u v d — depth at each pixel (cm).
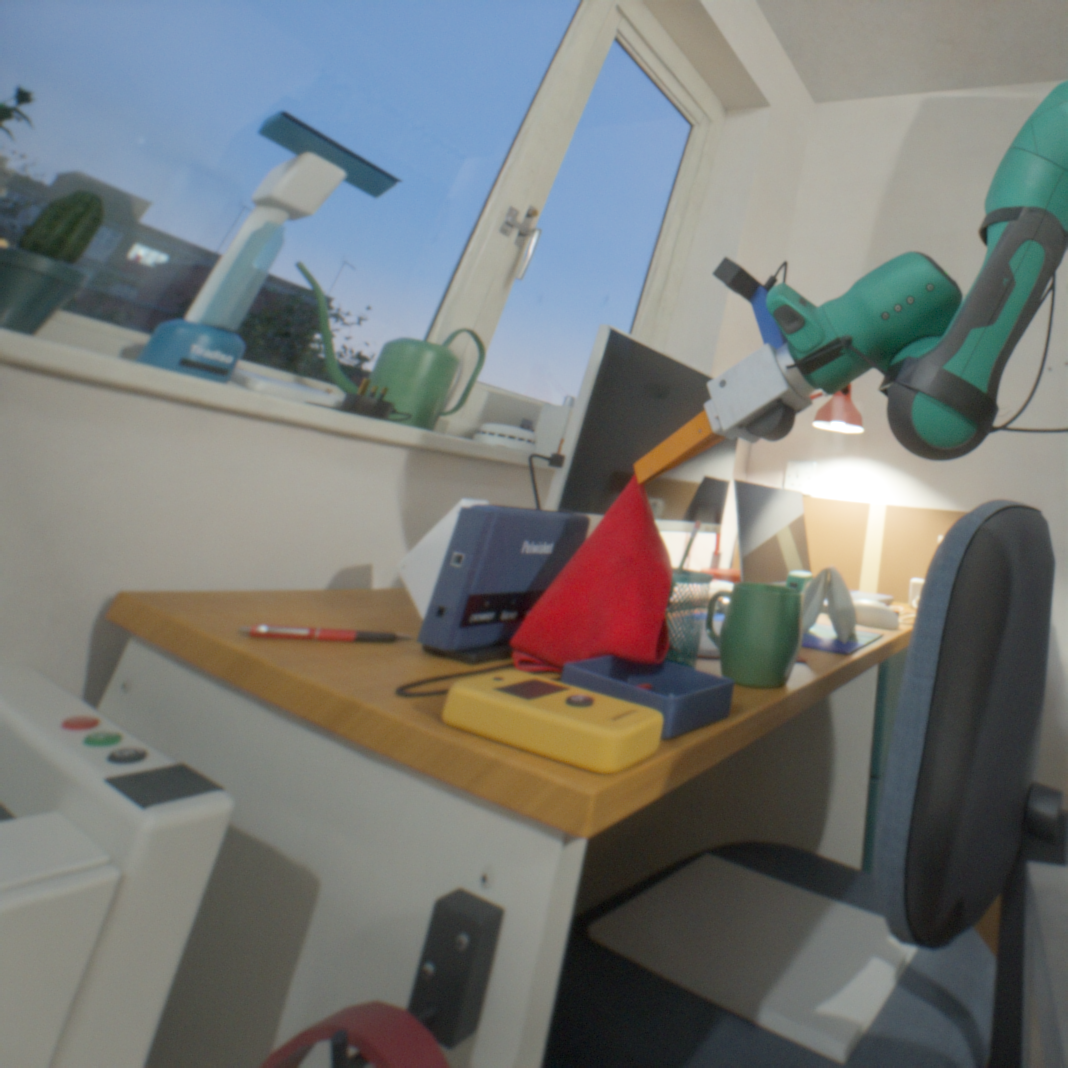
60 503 47.6
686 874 65.7
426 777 36.7
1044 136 62.0
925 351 57.0
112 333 63.0
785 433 62.4
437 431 99.8
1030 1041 35.0
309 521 67.6
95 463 50.2
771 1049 43.9
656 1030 44.2
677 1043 43.2
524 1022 28.8
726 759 94.4
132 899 25.6
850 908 63.1
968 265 185.5
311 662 43.5
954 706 47.1
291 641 47.1
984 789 47.0
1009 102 212.0
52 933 22.6
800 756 92.1
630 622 52.7
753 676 57.3
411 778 36.9
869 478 161.8
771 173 197.9
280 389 68.7
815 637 84.1
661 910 58.4
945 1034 47.5
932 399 52.7
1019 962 48.7
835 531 156.1
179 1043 31.3
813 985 50.4
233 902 35.2
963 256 187.5
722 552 141.5
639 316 158.9
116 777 29.4
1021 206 58.3
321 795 37.6
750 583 66.8
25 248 51.7
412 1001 28.8
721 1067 41.6
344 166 76.0
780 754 92.9
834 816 86.8
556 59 134.9
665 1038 43.6
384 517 76.3
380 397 77.7
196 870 28.3
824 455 168.2
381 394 77.9
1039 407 159.3
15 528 44.7
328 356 79.2
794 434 173.6
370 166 78.5
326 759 38.8
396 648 51.1
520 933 31.0
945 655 48.6
